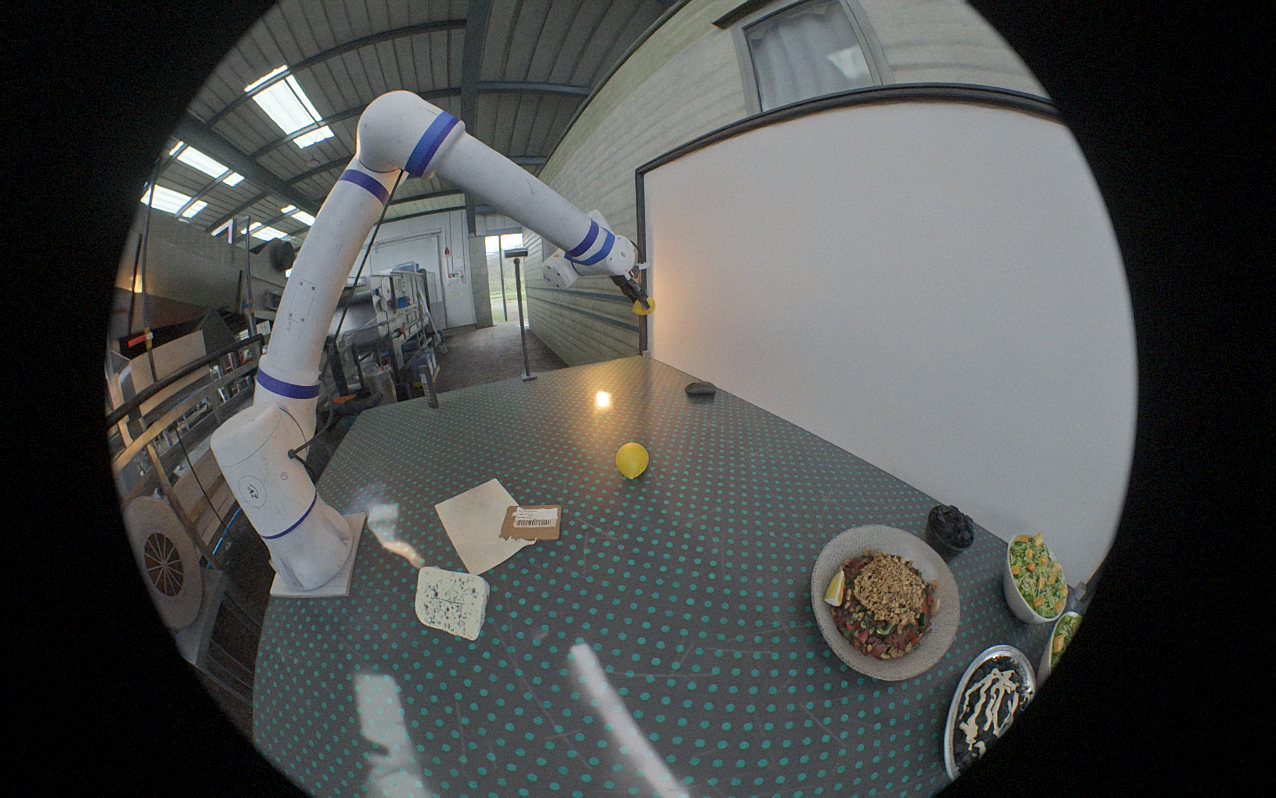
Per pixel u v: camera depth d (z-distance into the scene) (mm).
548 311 4435
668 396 968
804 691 169
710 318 986
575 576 374
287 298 283
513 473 606
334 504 431
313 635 157
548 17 1496
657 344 1321
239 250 510
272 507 197
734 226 786
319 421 1422
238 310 592
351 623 213
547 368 3754
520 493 546
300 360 327
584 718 178
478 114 3026
